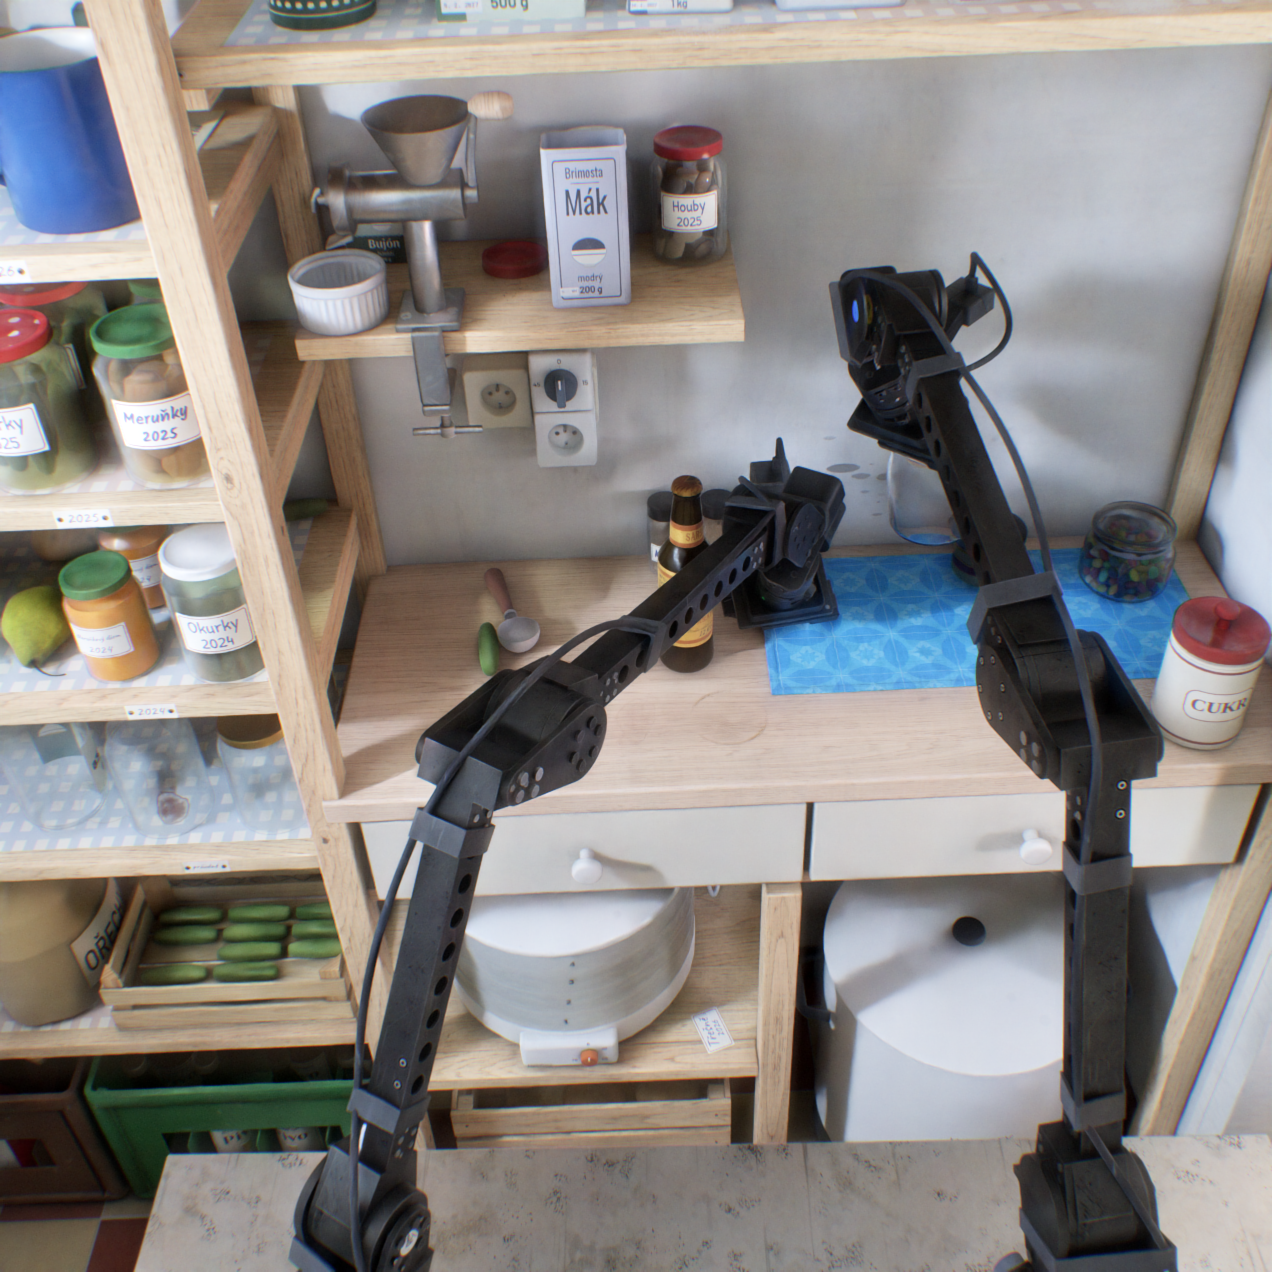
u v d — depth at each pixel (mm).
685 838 1408
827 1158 1217
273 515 1154
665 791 1359
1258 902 1503
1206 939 1572
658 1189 1200
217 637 1306
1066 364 1519
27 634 1358
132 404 1146
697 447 1573
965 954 1720
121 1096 1776
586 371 1420
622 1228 1174
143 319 1159
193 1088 1780
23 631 1358
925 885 1811
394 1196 1011
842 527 1650
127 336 1137
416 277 1236
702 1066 1679
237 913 1805
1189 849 1441
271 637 1227
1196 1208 1171
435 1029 1001
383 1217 998
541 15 996
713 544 1249
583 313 1268
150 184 964
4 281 1054
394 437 1554
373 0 1013
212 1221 1191
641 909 1578
